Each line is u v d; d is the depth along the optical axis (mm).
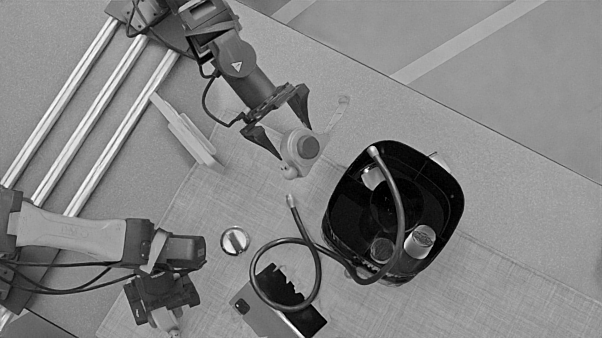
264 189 1597
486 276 1561
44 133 1607
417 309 1547
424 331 1539
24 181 1604
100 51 1651
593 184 1598
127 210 1591
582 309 1547
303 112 1329
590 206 1589
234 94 1639
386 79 1644
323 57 1654
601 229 1579
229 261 1567
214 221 1585
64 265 1282
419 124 1624
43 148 1618
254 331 1536
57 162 1590
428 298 1551
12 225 1160
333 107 1632
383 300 1552
